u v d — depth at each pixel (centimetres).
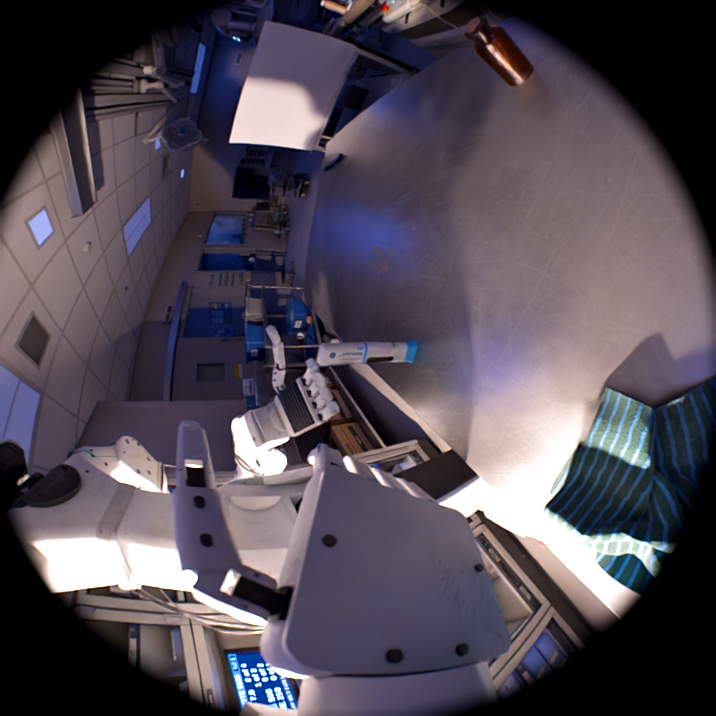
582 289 12.6
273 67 75.6
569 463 13.0
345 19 47.7
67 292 109.7
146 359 306.2
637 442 6.6
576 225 11.8
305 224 410.0
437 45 50.1
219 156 438.1
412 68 91.7
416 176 29.5
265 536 24.4
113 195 146.9
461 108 18.1
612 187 7.3
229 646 35.2
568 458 13.4
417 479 36.0
